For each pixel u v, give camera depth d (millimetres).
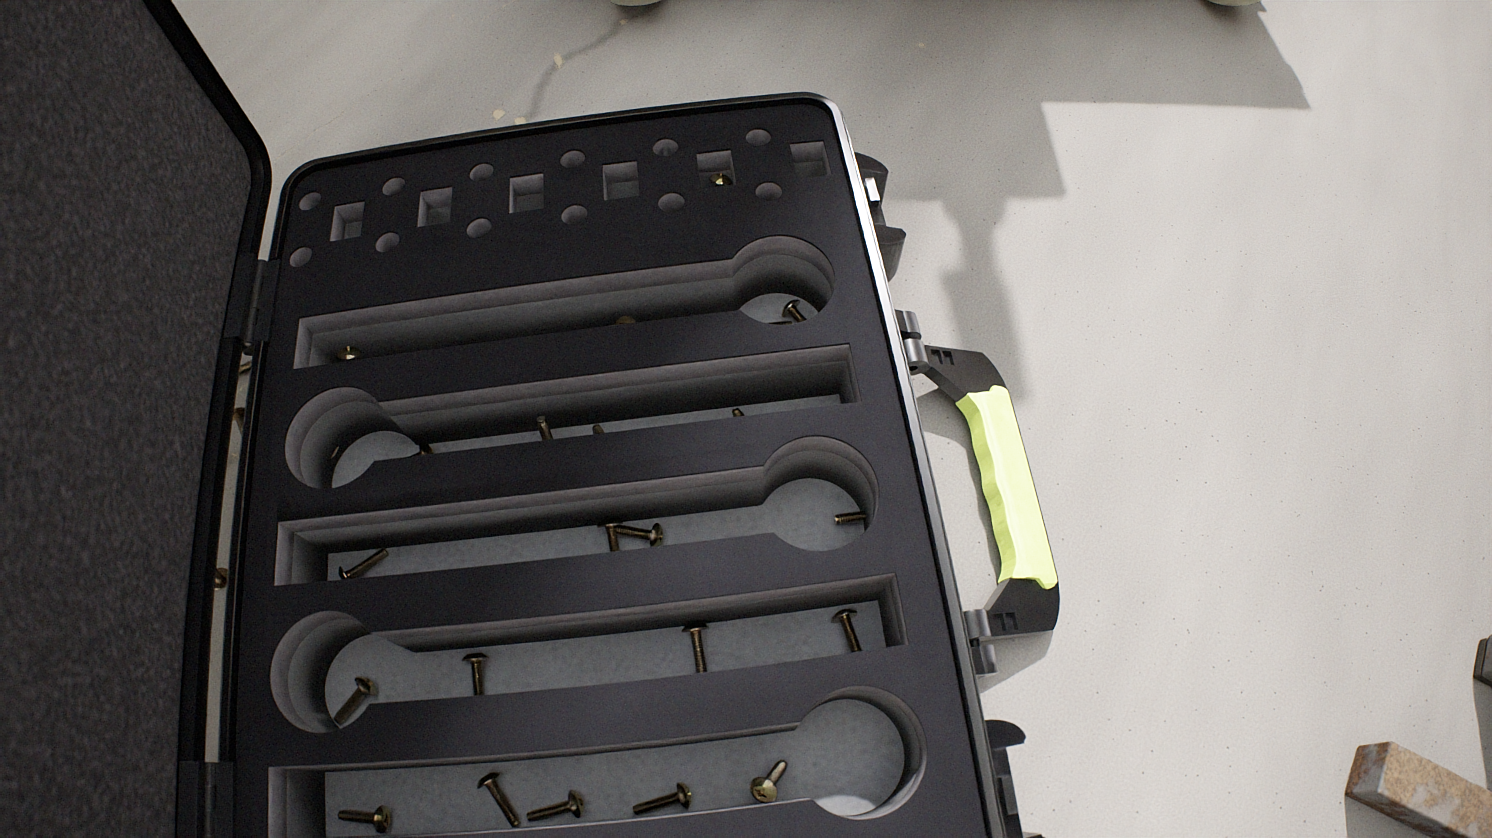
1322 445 472
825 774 397
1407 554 441
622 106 590
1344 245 536
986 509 461
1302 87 603
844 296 440
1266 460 469
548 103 594
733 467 402
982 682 422
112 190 332
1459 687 406
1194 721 408
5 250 264
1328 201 553
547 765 400
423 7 648
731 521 452
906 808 336
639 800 393
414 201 474
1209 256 531
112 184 332
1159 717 410
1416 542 444
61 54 297
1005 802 332
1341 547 445
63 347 295
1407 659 415
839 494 457
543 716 354
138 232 351
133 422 337
